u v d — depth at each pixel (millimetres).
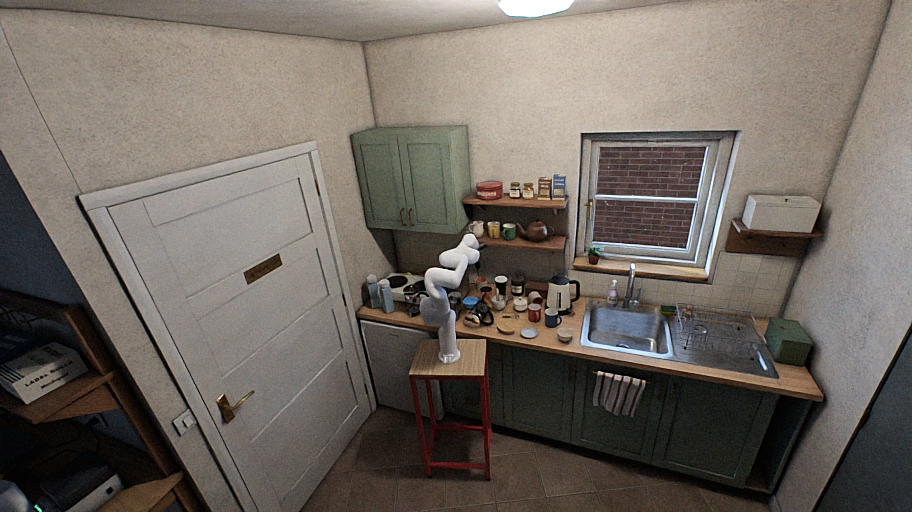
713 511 2101
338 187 2313
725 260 2164
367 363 2787
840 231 1728
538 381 2312
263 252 1860
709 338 2101
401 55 2343
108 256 1263
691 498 2170
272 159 1827
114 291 1288
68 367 1301
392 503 2258
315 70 2048
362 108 2460
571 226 2419
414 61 2330
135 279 1331
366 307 2636
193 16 1317
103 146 1225
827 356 1735
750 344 2034
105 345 1331
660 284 2360
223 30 1556
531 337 2213
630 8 1841
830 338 1726
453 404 2689
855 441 1510
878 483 1367
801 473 1853
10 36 1008
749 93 1816
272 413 2003
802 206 1801
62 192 1143
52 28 1088
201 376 1604
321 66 2086
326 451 2433
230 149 1632
